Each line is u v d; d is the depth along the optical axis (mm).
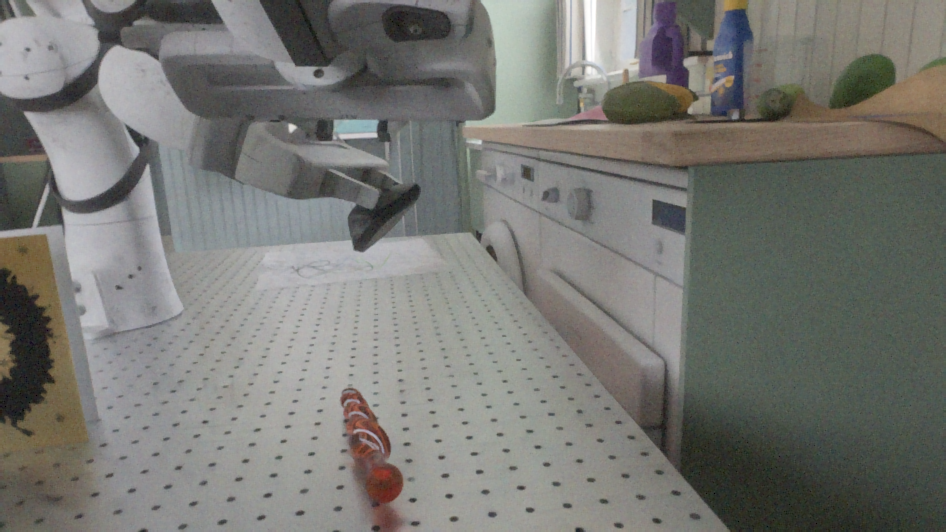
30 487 452
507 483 429
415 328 760
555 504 404
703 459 656
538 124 1131
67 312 527
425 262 1111
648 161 631
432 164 3342
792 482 678
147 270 822
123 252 798
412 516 398
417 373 624
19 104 691
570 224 1073
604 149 747
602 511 395
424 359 662
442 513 400
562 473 438
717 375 635
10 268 472
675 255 700
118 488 445
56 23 693
